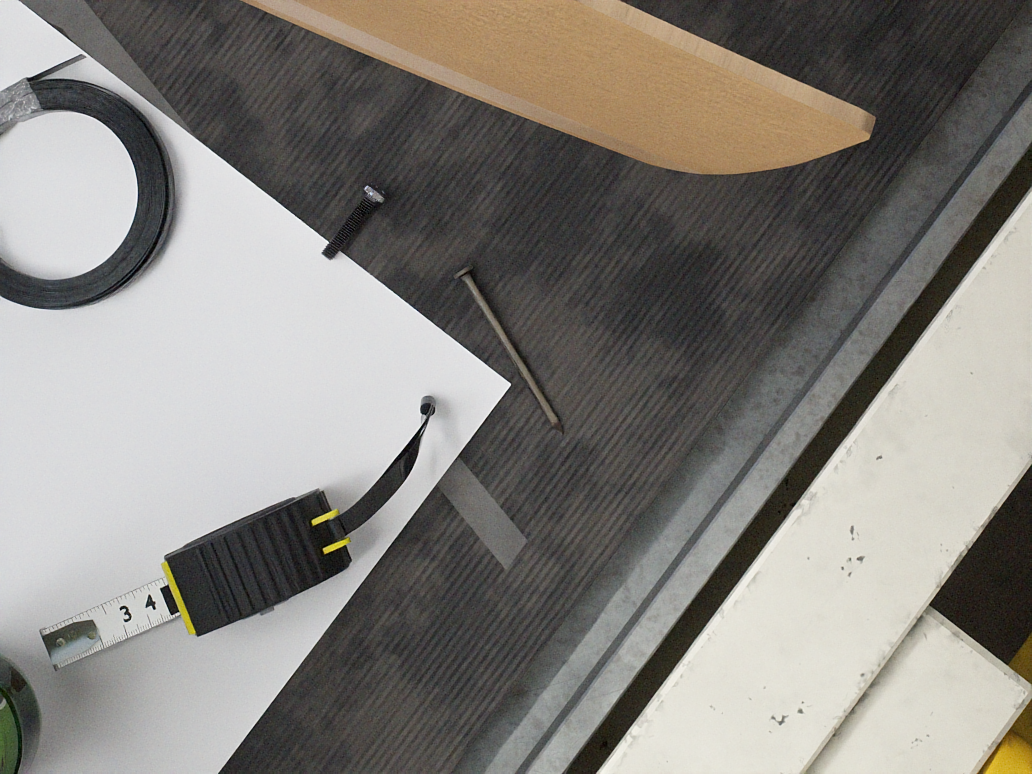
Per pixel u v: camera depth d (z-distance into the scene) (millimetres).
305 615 949
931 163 987
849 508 902
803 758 894
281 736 947
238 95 968
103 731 946
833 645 898
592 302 960
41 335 959
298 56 969
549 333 959
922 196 985
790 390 979
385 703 947
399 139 966
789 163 547
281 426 955
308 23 657
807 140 516
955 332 907
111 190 963
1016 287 908
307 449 955
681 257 962
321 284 960
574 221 963
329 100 967
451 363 957
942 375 906
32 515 953
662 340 959
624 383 958
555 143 966
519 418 957
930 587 899
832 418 1163
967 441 904
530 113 656
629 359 958
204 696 947
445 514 954
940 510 902
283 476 954
